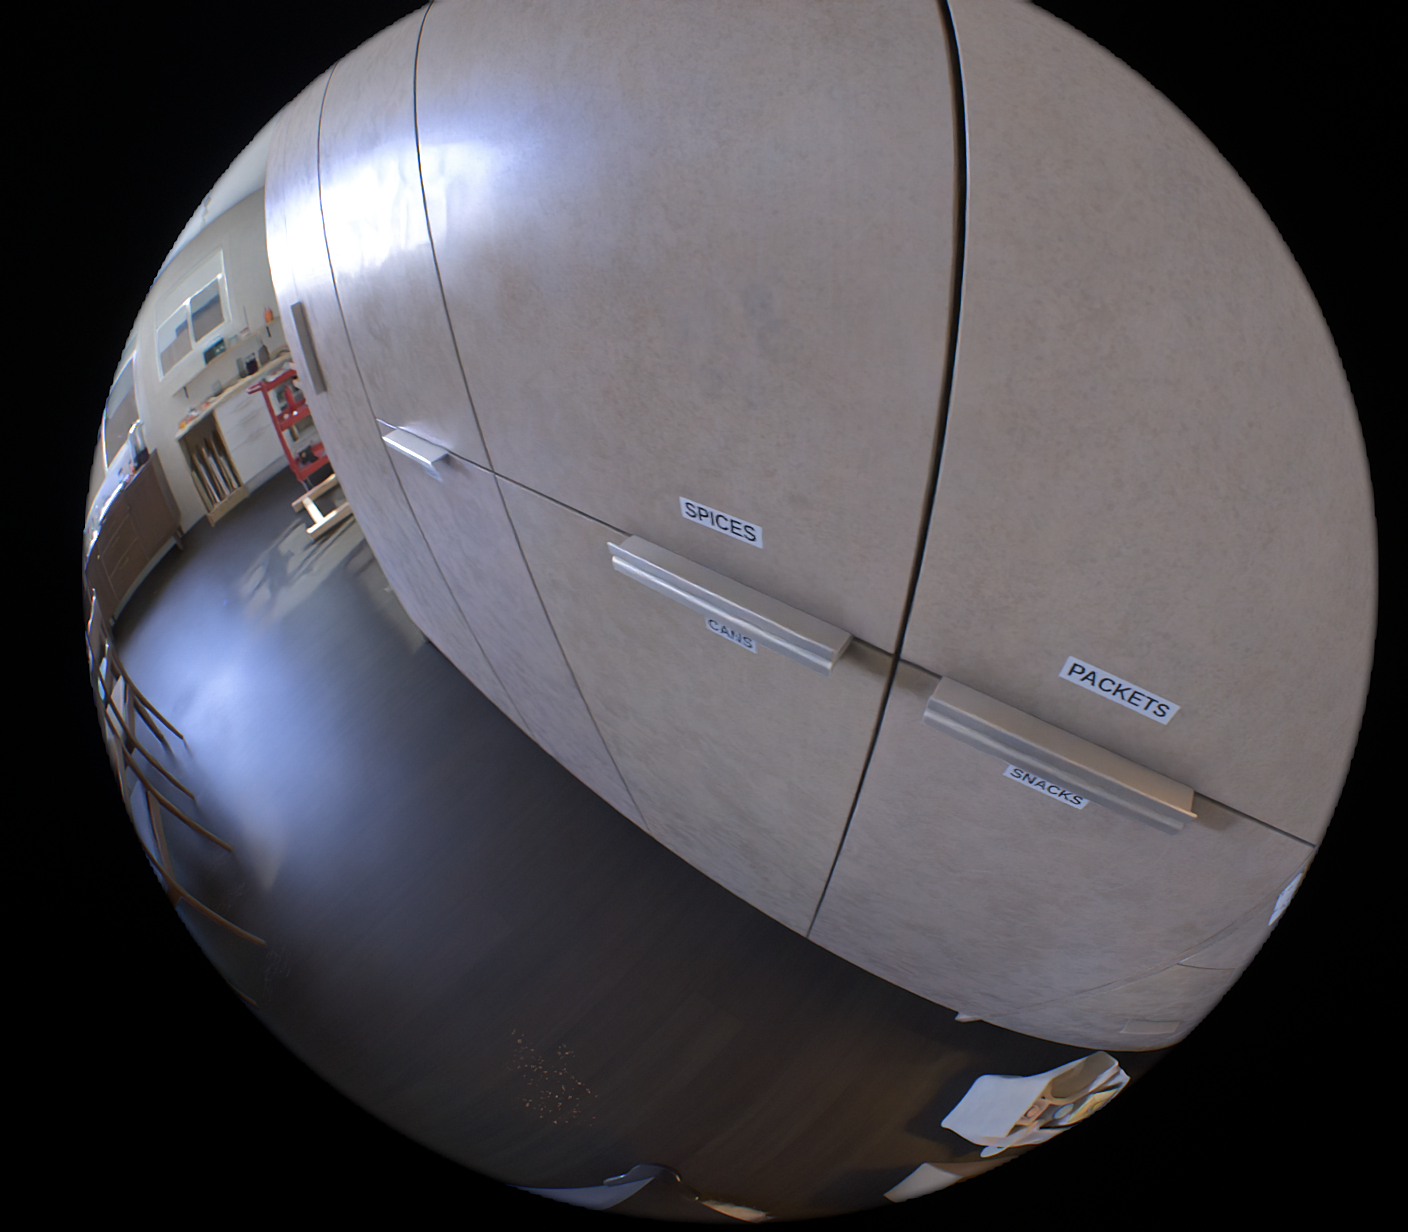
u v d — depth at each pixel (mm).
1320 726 104
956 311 159
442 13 131
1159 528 144
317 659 1538
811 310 186
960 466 187
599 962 880
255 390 1946
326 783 1170
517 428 374
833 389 202
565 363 294
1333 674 94
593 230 220
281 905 840
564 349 287
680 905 980
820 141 138
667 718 520
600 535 386
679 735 528
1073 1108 326
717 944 911
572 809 1158
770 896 753
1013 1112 382
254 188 1650
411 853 1044
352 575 1886
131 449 1619
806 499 246
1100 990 343
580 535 406
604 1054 717
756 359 215
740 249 186
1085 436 148
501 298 294
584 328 266
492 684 1095
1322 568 92
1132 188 86
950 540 209
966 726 236
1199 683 157
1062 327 132
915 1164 422
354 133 272
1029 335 141
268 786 1129
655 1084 667
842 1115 586
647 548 344
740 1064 704
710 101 145
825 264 170
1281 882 128
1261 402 93
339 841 1038
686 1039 751
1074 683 204
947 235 137
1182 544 140
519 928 928
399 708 1384
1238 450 108
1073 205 104
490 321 316
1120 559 161
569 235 230
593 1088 649
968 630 228
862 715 316
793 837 517
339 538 2111
